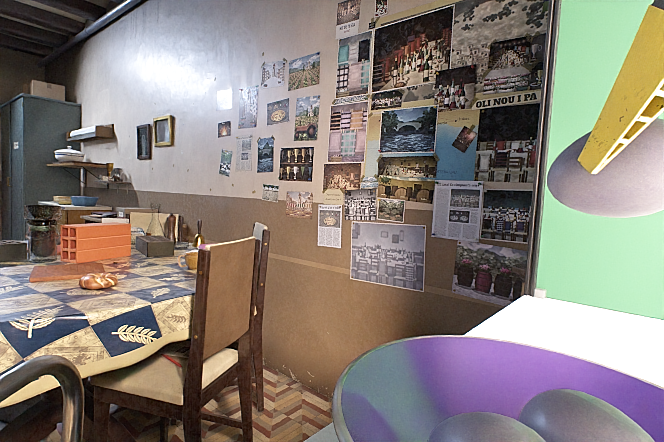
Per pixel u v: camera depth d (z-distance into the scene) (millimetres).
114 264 1521
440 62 1551
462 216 1504
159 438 1592
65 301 1016
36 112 4073
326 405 1909
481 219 1457
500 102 1402
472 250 1481
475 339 334
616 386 276
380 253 1759
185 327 1145
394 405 272
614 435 191
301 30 2064
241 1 2402
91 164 3653
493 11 1414
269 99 2245
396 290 1708
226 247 1174
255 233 1967
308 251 2061
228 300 1228
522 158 1359
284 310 2195
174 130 2988
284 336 2199
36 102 4065
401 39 1666
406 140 1658
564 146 765
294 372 2150
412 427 265
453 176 1526
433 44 1569
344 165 1886
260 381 1805
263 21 2267
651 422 248
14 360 846
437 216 1573
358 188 1831
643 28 166
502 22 1394
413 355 314
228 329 1245
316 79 1997
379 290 1767
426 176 1601
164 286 1222
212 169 2651
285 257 2181
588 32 735
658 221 672
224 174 2556
